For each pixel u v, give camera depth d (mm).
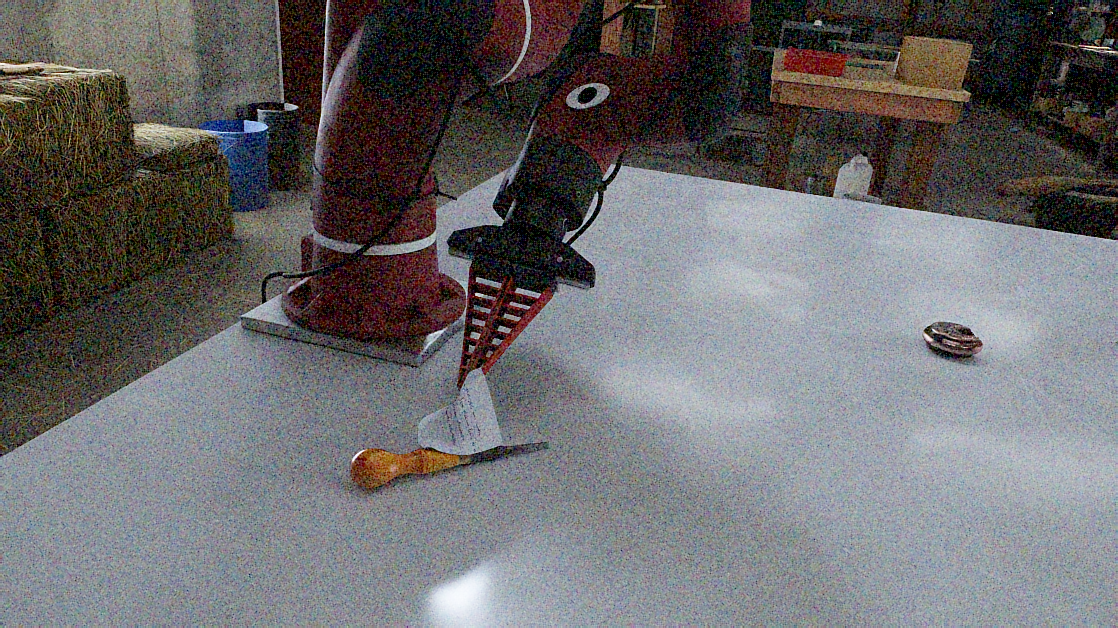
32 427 1975
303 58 5388
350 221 821
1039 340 1035
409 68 734
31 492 590
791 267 1220
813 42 10988
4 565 521
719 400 811
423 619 510
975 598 573
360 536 577
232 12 3787
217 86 3776
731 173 5310
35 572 518
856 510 658
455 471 660
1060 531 656
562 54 10190
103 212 2625
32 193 2362
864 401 837
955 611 559
